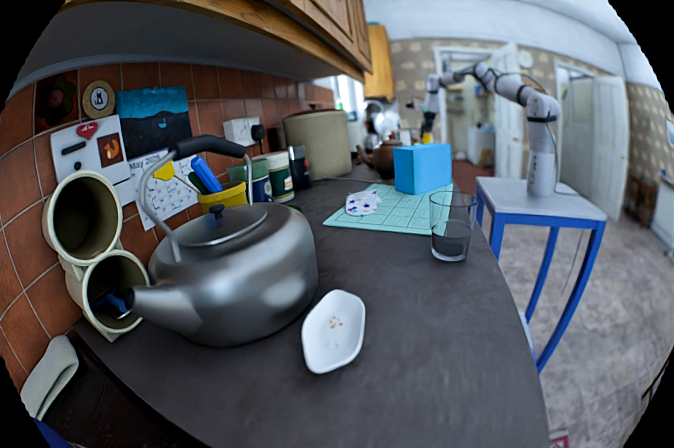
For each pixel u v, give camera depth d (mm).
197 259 221
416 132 2629
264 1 322
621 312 898
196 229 269
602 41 1295
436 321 247
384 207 565
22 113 113
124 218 389
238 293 217
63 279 250
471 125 5491
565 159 3373
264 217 290
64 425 95
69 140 234
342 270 362
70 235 252
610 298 1056
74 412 125
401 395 177
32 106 134
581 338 923
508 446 109
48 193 217
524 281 1524
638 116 1388
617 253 1439
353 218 526
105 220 261
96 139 290
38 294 191
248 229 262
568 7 1208
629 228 1733
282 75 967
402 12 2393
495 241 638
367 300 296
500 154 2743
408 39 2560
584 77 2104
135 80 356
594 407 522
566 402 651
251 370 215
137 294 164
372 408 170
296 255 260
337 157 889
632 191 1995
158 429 152
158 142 453
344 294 290
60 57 148
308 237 291
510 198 647
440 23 2327
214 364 221
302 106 1162
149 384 187
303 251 272
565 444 461
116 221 254
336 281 339
